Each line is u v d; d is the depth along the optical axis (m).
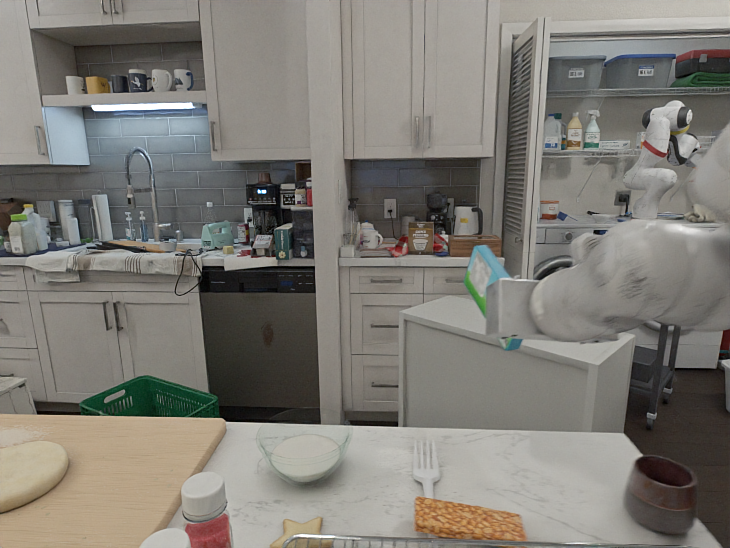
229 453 0.653
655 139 2.253
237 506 0.548
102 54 2.658
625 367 1.510
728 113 3.370
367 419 2.466
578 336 0.438
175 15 2.272
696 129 3.411
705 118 3.389
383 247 2.468
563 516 0.525
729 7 2.375
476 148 2.308
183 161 2.763
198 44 2.606
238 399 2.393
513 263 2.546
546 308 0.449
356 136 2.338
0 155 2.500
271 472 0.610
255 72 2.310
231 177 2.763
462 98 2.265
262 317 2.280
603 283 0.316
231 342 2.323
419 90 2.266
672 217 3.023
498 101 2.552
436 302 1.955
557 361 1.388
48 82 2.471
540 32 2.108
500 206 2.681
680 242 0.290
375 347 2.269
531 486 0.576
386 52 2.244
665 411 2.520
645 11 2.408
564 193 3.586
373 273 2.185
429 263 2.136
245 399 2.390
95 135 2.768
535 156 2.238
